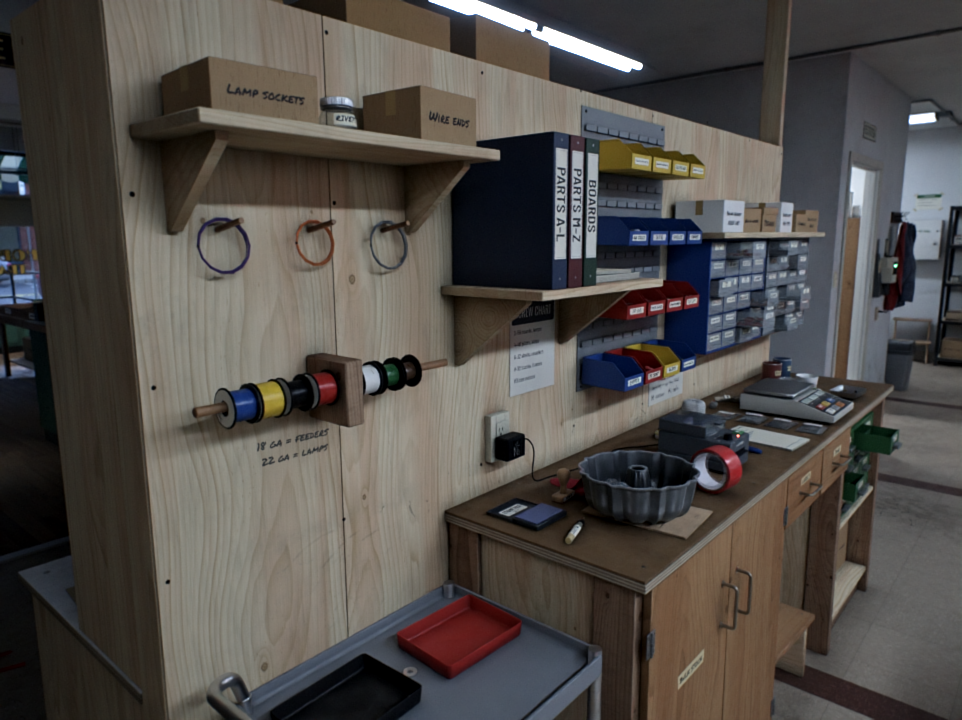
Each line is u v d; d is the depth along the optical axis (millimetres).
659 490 1381
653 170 1815
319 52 1174
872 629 2664
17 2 3083
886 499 3965
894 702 2251
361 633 1312
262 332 1147
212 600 1130
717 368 2679
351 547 1346
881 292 6172
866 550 2913
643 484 1488
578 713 1384
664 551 1334
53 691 1560
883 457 4712
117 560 1162
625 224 1871
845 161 4845
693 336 2222
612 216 1778
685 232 1999
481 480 1634
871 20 3992
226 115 853
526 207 1324
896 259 5983
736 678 1671
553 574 1380
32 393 6885
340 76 1211
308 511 1258
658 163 1829
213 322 1080
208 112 835
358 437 1330
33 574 1576
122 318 1007
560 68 5031
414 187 1331
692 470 1505
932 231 8072
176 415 1050
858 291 5872
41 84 1105
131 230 972
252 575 1182
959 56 4831
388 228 1299
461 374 1539
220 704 1016
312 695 1146
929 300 8328
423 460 1475
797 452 1937
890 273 5921
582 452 1949
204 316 1067
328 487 1287
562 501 1568
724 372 2739
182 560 1083
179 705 1106
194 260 1046
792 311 2843
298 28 1139
